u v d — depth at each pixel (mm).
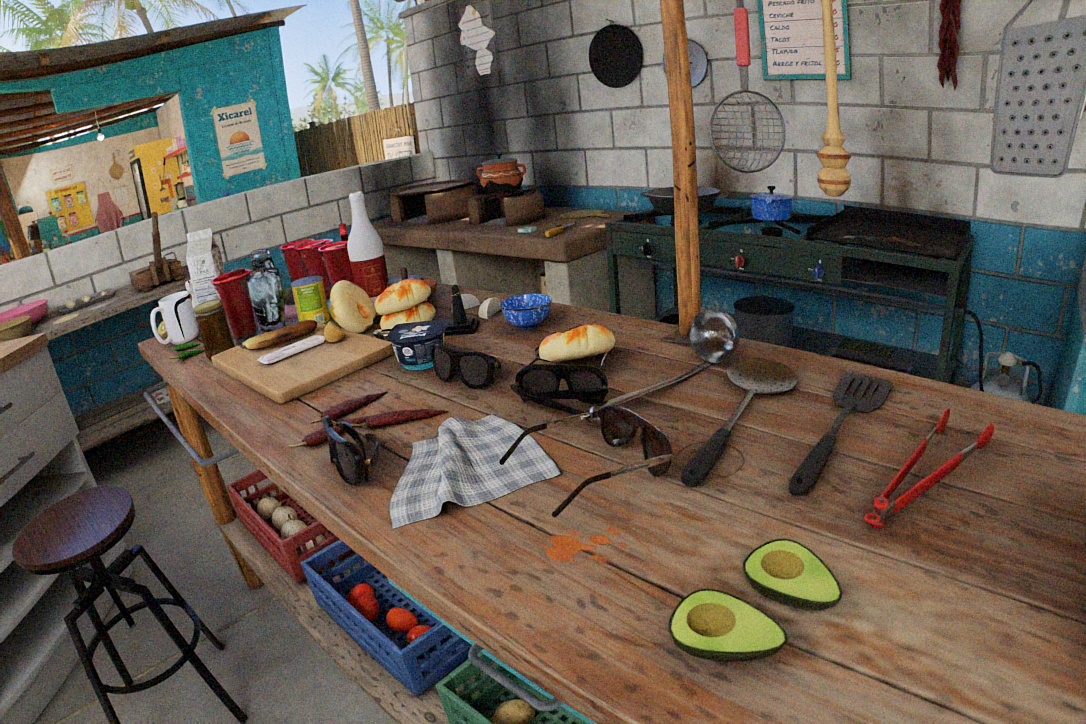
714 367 938
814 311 2647
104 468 2630
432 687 1113
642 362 986
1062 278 1804
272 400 1006
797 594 453
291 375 1041
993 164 646
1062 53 553
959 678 368
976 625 408
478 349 1117
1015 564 457
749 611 447
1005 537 491
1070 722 323
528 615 514
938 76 1864
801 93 2288
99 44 3441
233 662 1500
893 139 2092
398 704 1076
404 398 956
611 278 2660
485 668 563
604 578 547
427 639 1071
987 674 365
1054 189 1728
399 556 604
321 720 1322
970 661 379
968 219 1995
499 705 1048
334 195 3637
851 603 466
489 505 673
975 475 589
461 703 919
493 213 3318
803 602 448
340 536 685
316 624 1292
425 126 4043
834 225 2170
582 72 3022
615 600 519
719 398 843
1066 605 404
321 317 1380
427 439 826
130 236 2775
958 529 518
